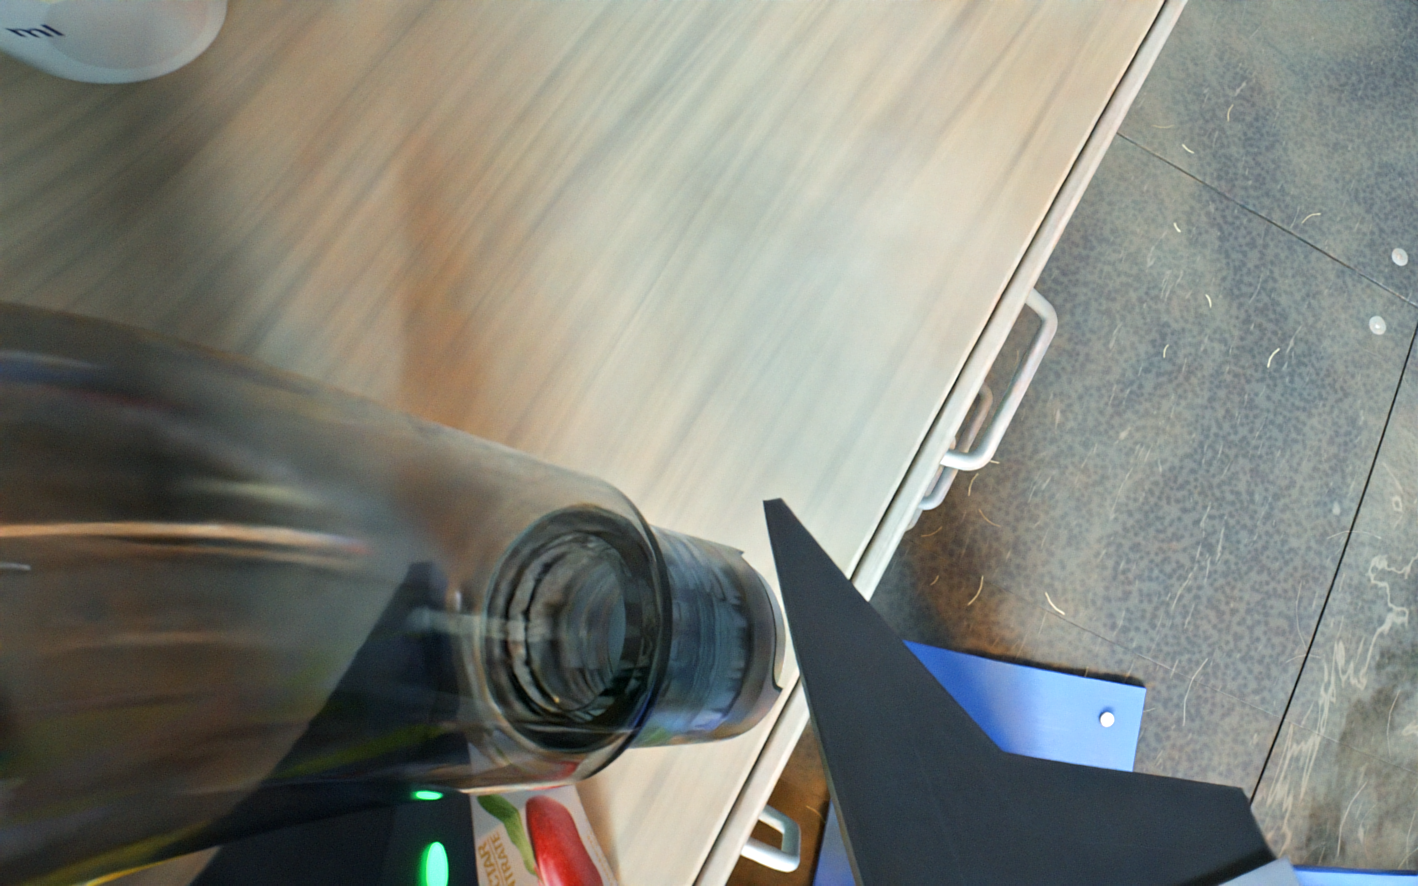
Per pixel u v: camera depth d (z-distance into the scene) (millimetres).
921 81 498
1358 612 1397
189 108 372
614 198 427
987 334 462
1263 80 1703
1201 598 1336
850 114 479
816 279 444
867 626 101
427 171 401
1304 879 454
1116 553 1324
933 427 438
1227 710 1286
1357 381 1540
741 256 437
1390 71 1807
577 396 391
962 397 447
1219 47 1700
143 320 338
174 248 351
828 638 99
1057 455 1350
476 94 421
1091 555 1313
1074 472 1349
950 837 81
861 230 460
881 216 465
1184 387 1446
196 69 378
